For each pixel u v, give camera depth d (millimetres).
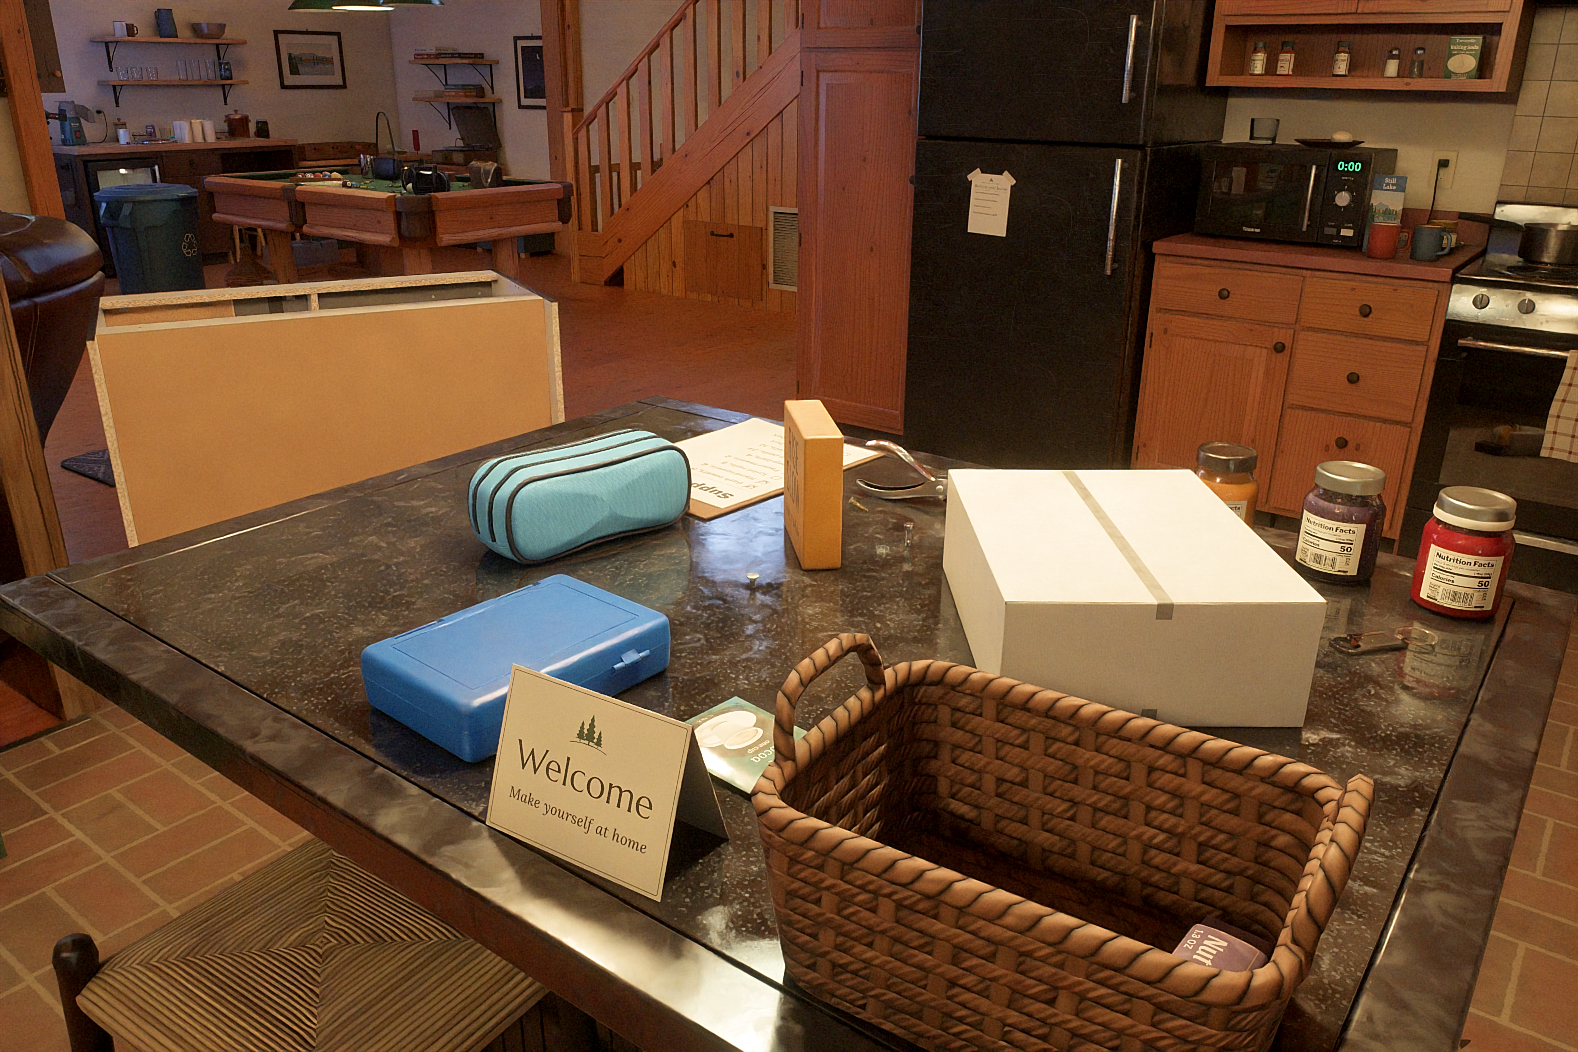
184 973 1008
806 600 1065
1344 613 1049
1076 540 932
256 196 6686
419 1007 979
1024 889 674
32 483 2467
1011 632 829
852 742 654
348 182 6691
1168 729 633
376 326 2680
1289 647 836
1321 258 3369
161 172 8528
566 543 1142
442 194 6026
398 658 848
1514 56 3243
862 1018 585
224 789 2392
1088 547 919
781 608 1049
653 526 1219
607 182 7935
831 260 4425
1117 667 840
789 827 552
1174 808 638
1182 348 3713
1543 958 1954
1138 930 641
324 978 1004
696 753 682
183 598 1056
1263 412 3615
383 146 10549
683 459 1219
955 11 3685
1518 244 3538
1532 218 3502
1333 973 622
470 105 9987
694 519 1258
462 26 9770
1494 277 3128
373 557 1151
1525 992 1880
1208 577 864
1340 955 635
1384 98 3705
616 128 9062
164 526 2603
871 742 673
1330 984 614
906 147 4103
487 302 2790
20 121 6126
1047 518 979
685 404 1701
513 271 6895
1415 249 3309
